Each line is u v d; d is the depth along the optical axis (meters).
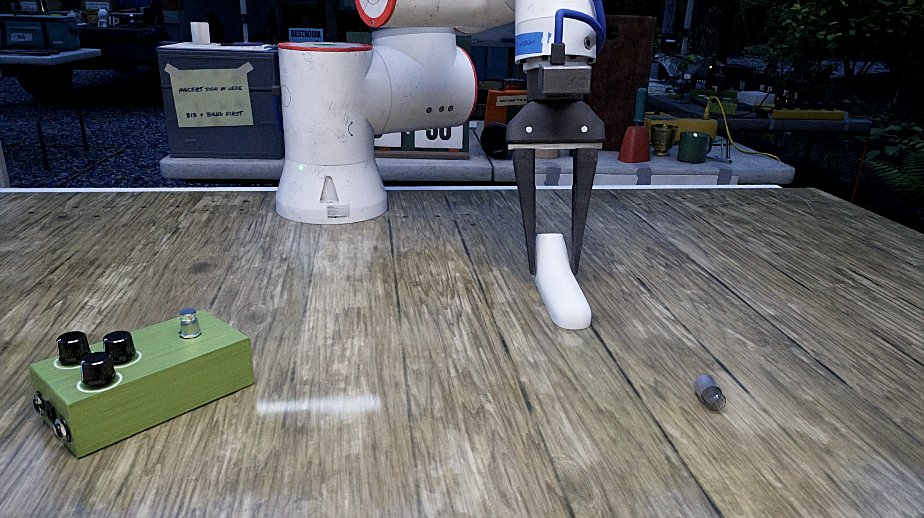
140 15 6.540
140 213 0.865
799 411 0.490
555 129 0.654
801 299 0.679
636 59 2.027
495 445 0.440
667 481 0.413
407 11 0.644
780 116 2.869
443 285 0.682
